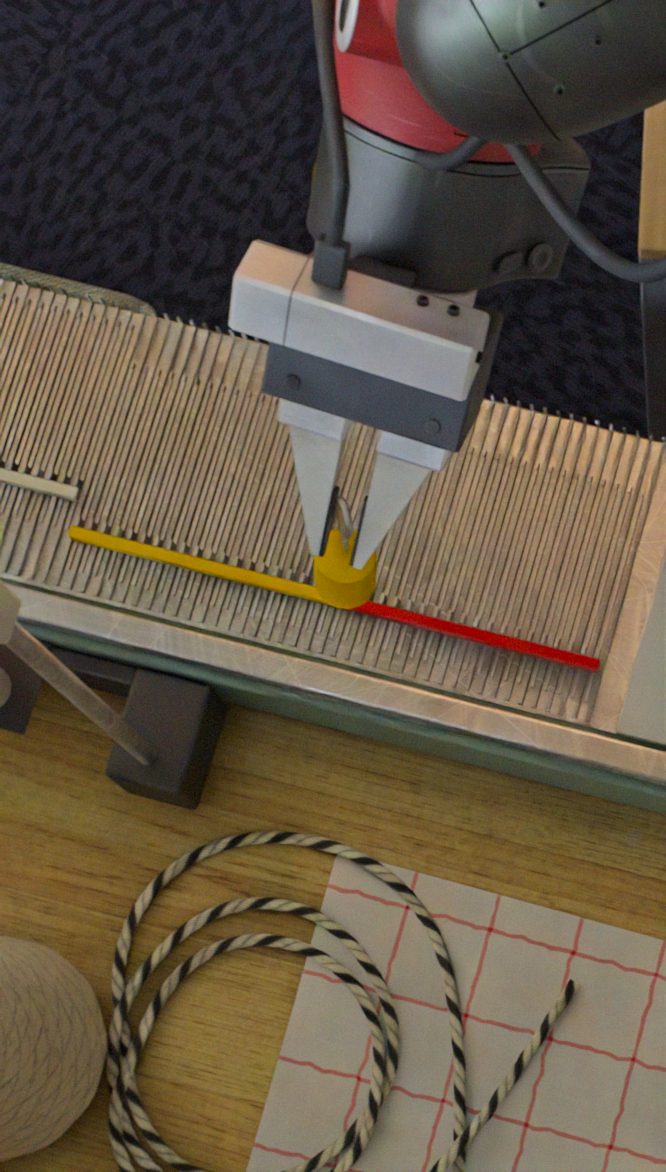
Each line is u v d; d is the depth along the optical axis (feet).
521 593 3.637
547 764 3.605
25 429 3.707
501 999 3.709
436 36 2.220
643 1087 3.681
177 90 6.709
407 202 2.670
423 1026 3.703
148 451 3.690
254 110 6.695
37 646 2.951
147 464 3.695
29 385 3.712
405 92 2.592
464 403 2.858
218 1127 3.680
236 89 6.708
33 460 3.689
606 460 3.688
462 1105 3.659
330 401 2.877
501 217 2.736
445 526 3.670
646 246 4.400
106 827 3.770
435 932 3.710
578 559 3.658
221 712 3.746
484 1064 3.691
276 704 3.687
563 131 2.306
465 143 2.580
